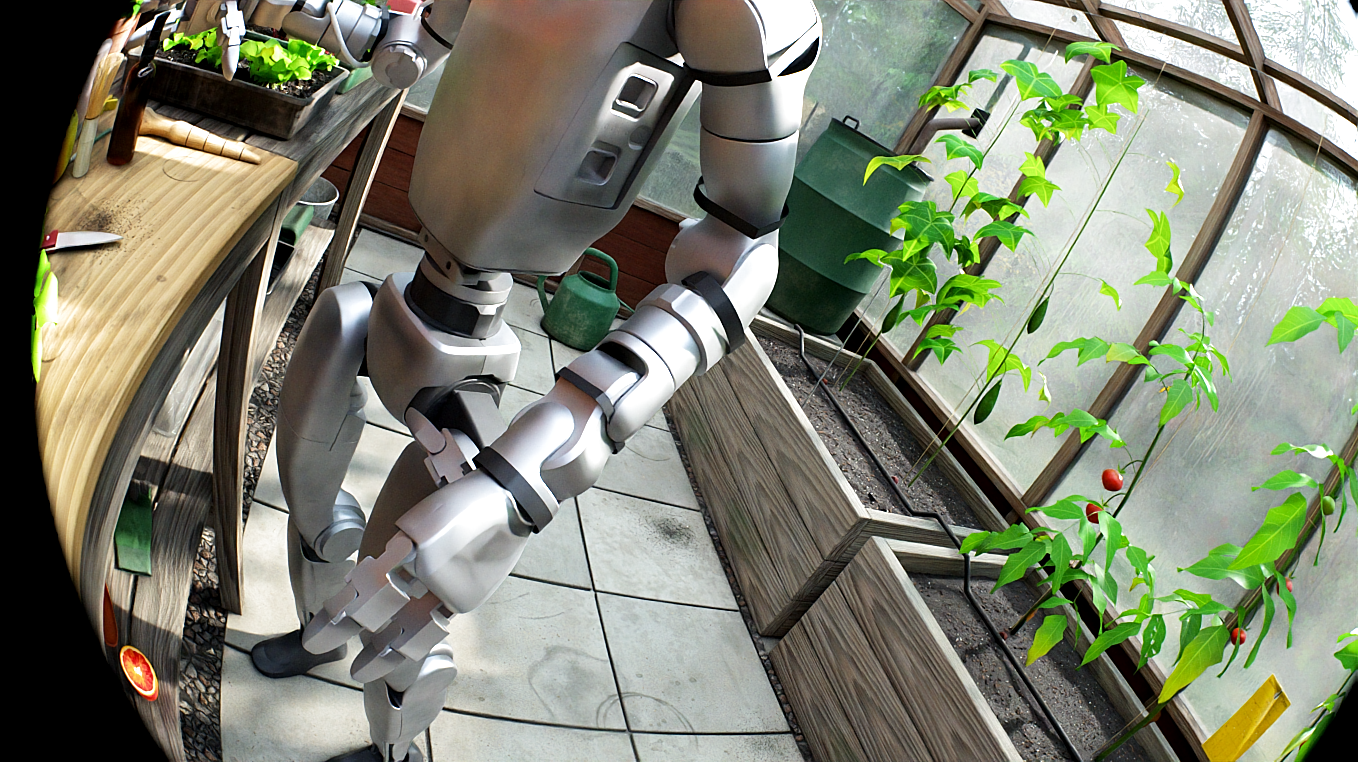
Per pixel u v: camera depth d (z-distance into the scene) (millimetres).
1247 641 6140
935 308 1699
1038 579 1619
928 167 11298
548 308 2347
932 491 1856
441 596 355
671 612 1483
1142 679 1294
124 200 326
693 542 1763
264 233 548
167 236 343
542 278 2313
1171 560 7039
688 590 1582
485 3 437
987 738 945
